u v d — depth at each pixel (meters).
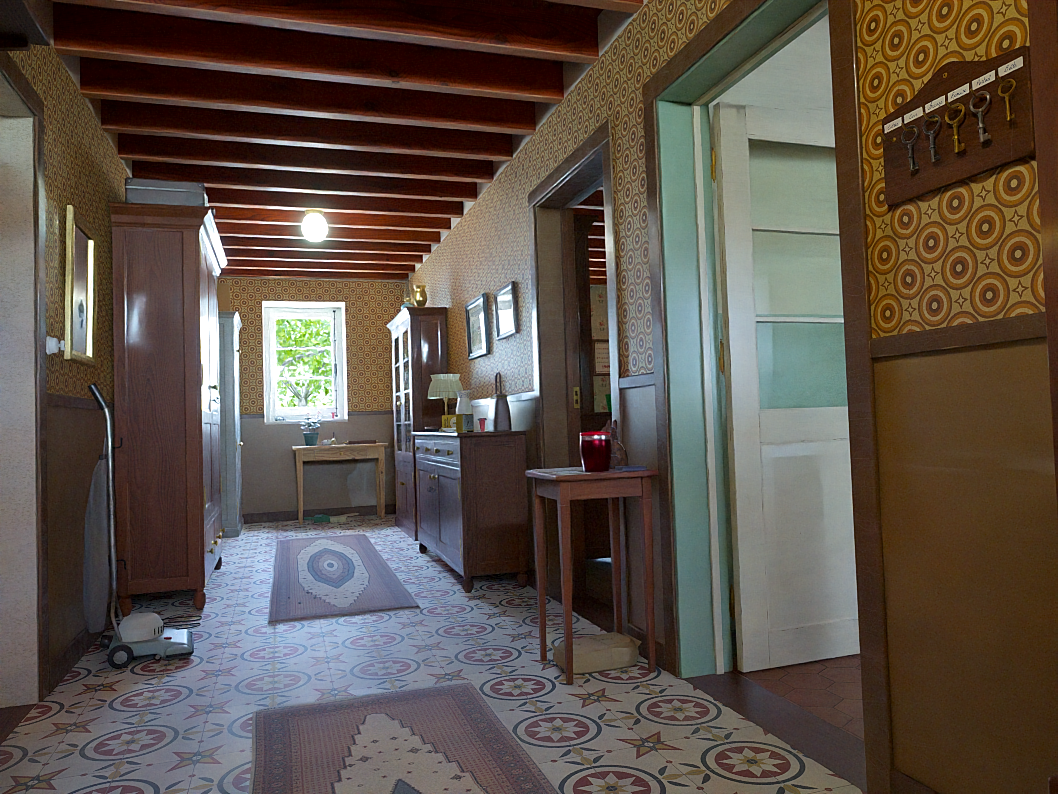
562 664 2.796
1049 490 1.399
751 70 2.573
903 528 1.730
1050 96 1.080
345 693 2.675
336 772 2.052
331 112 3.781
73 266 3.140
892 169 1.718
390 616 3.736
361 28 2.989
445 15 3.094
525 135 4.272
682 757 2.084
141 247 4.010
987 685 1.531
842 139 1.871
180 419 4.028
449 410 6.328
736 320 2.787
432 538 5.025
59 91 3.115
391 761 2.108
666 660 2.786
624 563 3.112
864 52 1.815
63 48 3.057
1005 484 1.484
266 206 5.308
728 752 2.106
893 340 1.731
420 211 5.625
